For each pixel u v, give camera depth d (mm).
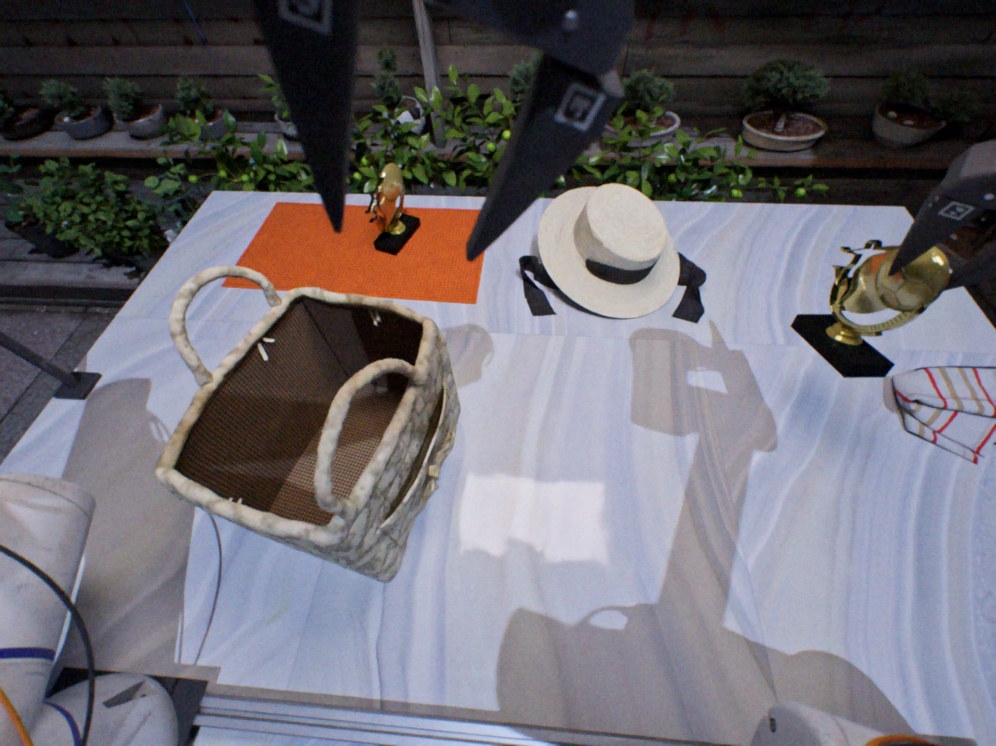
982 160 362
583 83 198
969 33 1435
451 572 637
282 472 703
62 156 1668
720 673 561
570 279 908
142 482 729
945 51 1463
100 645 595
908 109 1507
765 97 1453
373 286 978
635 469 721
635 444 746
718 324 894
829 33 1459
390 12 1474
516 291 962
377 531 516
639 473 716
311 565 648
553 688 556
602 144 1564
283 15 167
